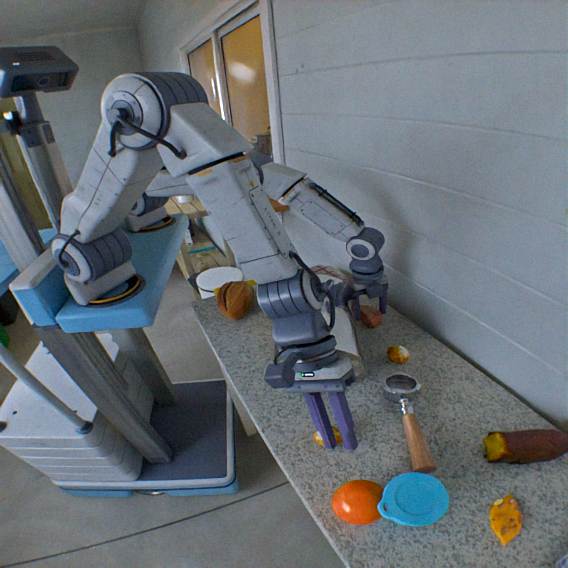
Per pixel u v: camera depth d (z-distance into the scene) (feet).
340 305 2.226
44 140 1.832
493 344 2.145
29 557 2.943
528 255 1.708
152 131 1.001
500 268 1.911
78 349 2.344
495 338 2.114
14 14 6.317
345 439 1.356
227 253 7.385
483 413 1.916
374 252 2.228
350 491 1.375
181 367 6.090
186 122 0.980
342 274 3.529
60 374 3.443
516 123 1.462
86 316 1.787
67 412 2.593
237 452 4.501
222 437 4.022
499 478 1.520
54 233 2.927
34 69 1.448
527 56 1.238
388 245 2.825
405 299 2.878
